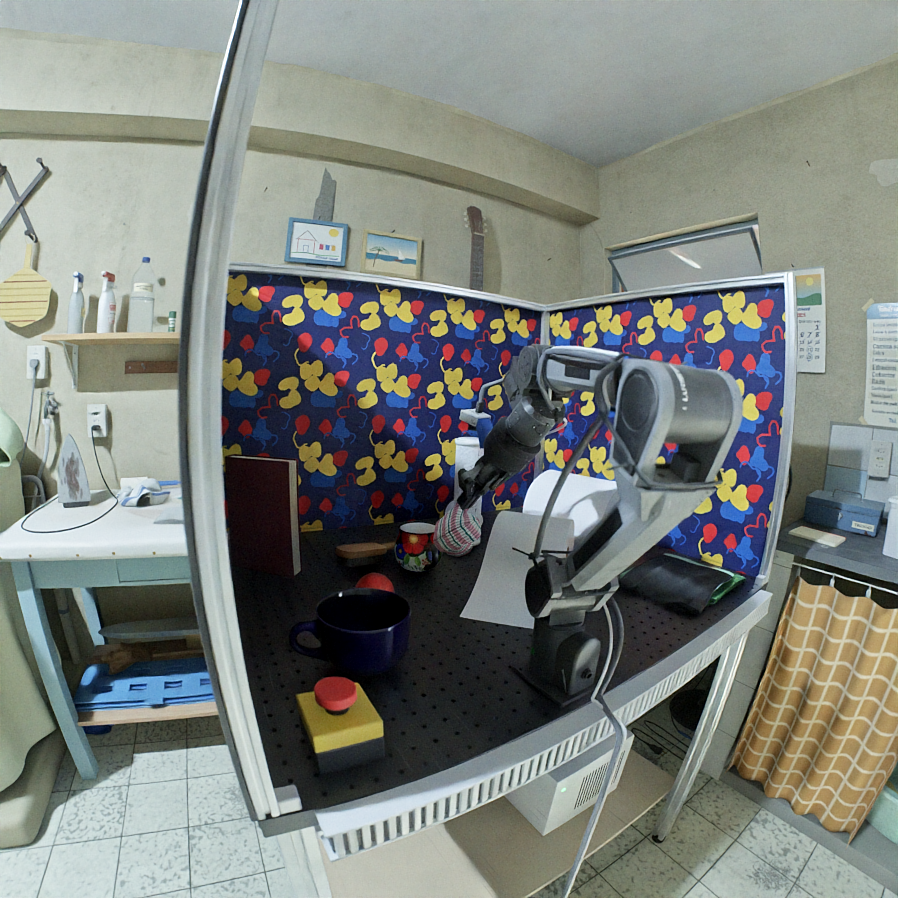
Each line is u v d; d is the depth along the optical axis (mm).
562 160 1959
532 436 605
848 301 1096
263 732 372
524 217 2079
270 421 975
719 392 280
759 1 756
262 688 446
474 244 1847
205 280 214
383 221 1738
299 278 961
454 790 325
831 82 952
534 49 1188
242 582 727
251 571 780
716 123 1413
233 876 712
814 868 649
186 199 1333
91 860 635
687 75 1172
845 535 940
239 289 894
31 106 856
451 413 1219
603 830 745
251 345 929
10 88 804
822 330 1190
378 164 1667
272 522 762
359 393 1079
